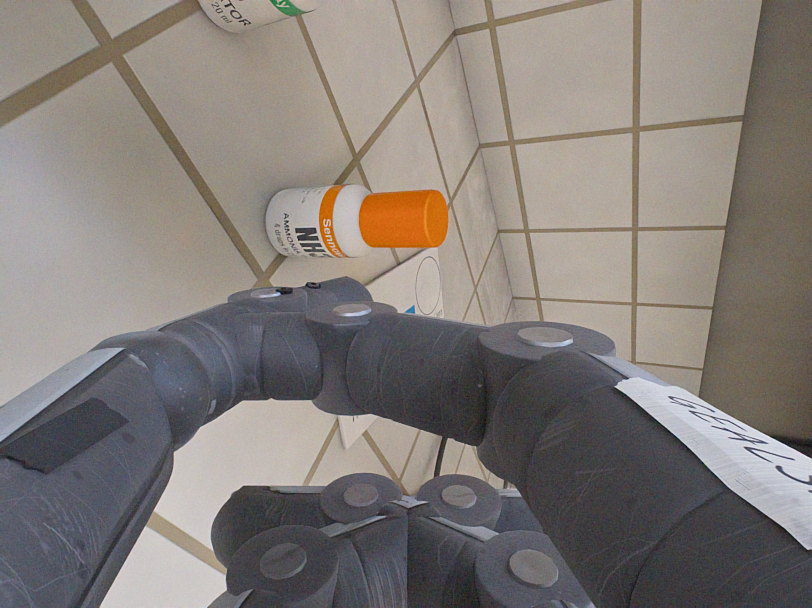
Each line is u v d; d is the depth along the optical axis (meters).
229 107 0.197
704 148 0.379
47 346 0.143
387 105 0.304
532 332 0.066
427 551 0.080
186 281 0.184
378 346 0.074
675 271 0.469
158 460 0.053
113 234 0.159
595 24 0.348
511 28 0.370
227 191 0.198
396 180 0.319
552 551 0.077
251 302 0.092
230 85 0.196
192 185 0.184
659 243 0.454
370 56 0.284
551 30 0.361
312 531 0.084
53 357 0.145
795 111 0.348
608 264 0.493
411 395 0.070
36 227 0.139
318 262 0.253
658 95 0.365
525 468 0.050
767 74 0.338
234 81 0.198
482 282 0.482
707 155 0.382
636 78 0.362
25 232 0.137
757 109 0.356
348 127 0.269
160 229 0.173
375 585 0.077
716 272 0.453
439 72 0.367
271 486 0.100
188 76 0.179
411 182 0.338
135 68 0.162
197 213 0.186
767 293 0.460
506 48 0.382
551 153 0.431
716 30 0.324
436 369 0.067
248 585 0.073
